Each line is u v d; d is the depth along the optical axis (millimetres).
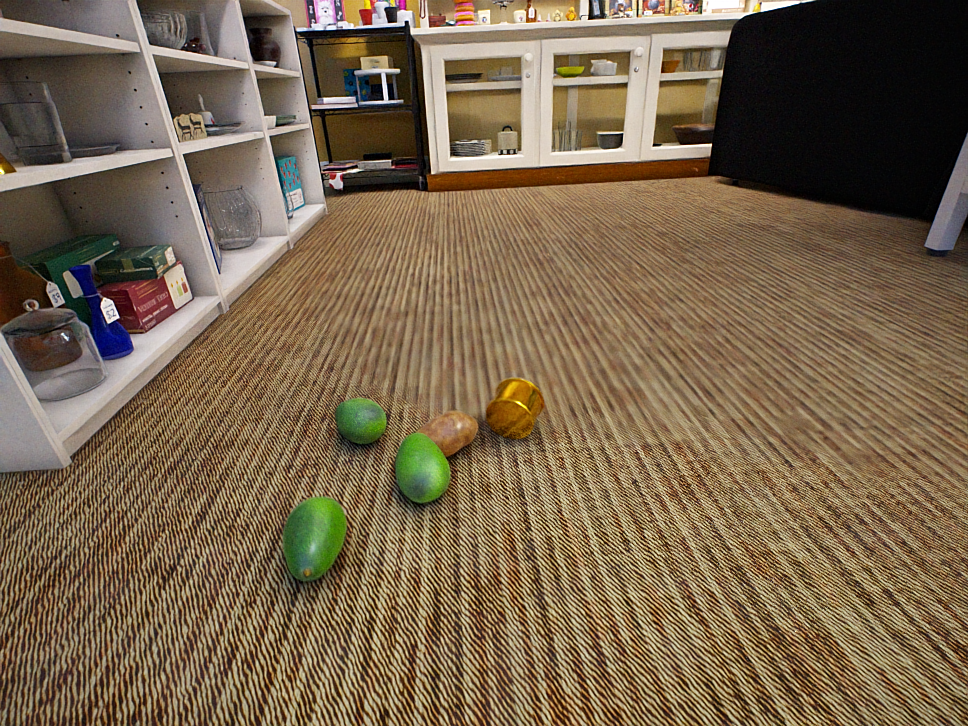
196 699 443
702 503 623
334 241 1906
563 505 631
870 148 1859
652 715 415
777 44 2155
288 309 1287
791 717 409
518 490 659
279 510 646
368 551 581
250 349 1084
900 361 910
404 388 906
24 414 698
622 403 830
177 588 548
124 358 956
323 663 466
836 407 792
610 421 786
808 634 470
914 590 505
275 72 1802
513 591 525
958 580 512
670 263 1478
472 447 744
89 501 678
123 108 1054
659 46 2541
